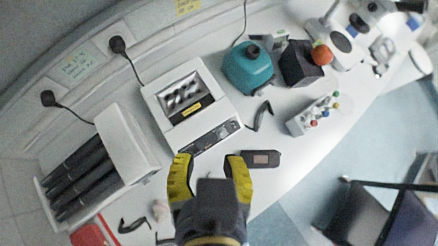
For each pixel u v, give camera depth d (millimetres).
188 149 404
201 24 520
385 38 628
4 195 290
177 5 355
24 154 413
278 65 562
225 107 422
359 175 1362
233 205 76
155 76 533
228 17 558
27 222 317
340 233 1054
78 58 296
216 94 429
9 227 257
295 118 446
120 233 403
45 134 418
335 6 476
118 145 368
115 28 296
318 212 1276
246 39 582
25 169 410
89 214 376
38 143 418
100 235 388
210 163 478
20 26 180
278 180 474
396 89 1638
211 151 486
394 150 1438
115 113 386
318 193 1316
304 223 1251
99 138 390
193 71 445
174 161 163
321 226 1244
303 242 1209
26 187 380
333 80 563
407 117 1552
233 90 532
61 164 364
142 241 413
